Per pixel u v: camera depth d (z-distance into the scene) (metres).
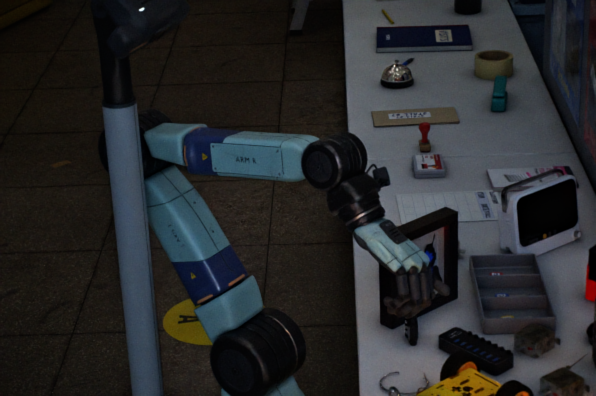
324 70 6.590
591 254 2.320
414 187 2.832
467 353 2.169
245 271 2.158
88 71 6.728
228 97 6.288
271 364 2.101
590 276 2.332
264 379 2.096
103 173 5.502
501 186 2.792
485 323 2.248
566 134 3.070
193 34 7.237
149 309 2.147
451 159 2.964
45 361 4.141
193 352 4.150
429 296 1.909
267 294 4.477
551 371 2.144
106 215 5.118
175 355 4.138
